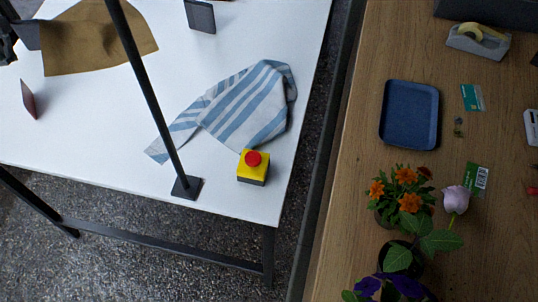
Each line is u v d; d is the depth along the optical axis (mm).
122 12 561
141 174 1080
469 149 1052
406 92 1132
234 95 1163
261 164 1030
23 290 1727
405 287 715
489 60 1184
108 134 1136
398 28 1243
